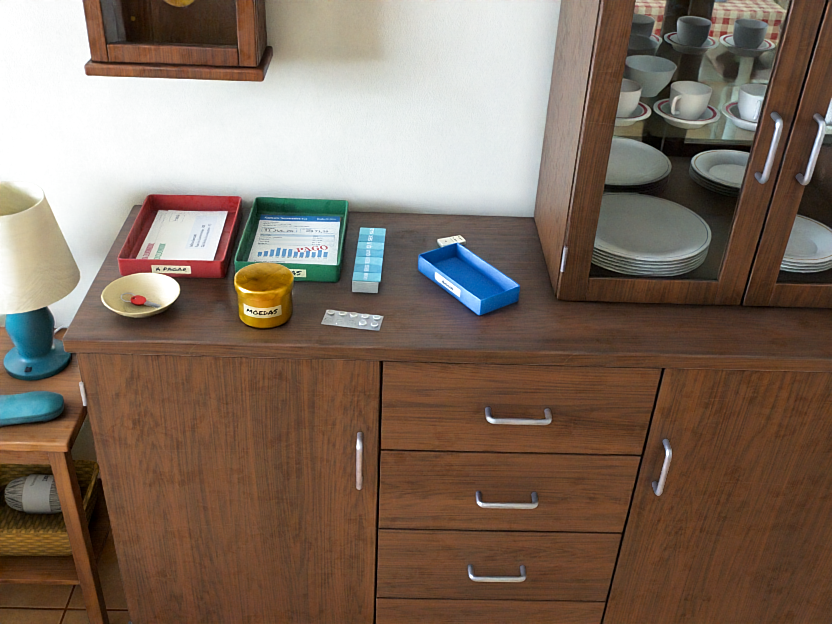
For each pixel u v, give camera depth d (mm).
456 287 1491
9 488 1912
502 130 1680
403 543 1631
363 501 1572
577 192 1396
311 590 1698
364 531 1613
